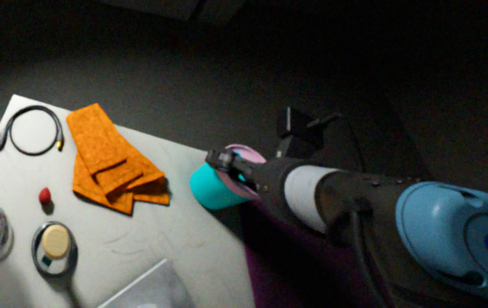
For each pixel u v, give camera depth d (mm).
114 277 443
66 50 1912
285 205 292
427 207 177
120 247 469
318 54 1916
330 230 235
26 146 581
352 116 1606
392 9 1795
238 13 2187
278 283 437
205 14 2032
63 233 384
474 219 167
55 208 506
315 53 1921
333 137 1521
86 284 437
